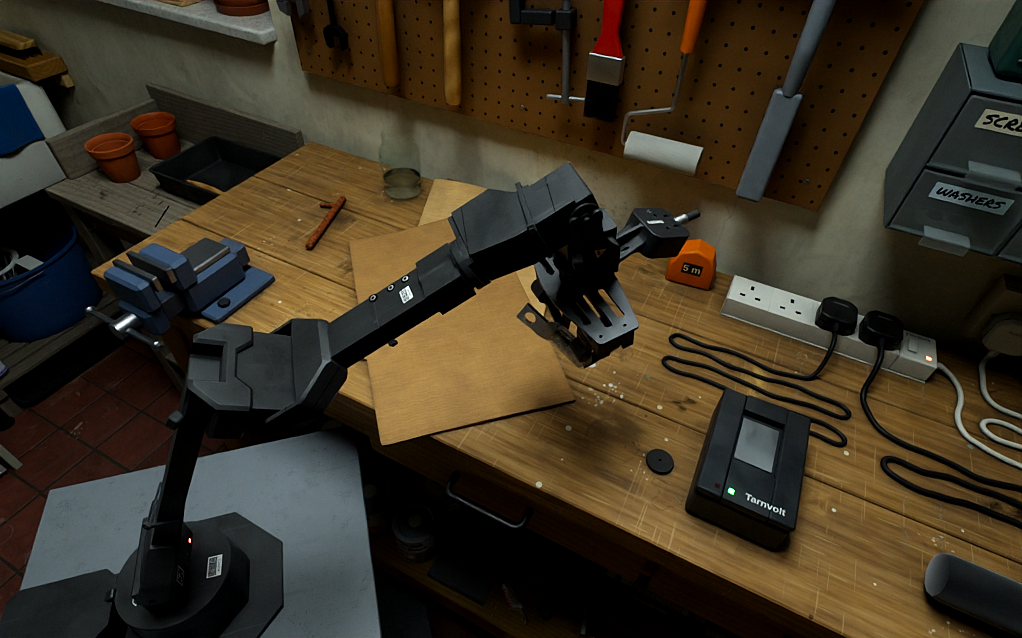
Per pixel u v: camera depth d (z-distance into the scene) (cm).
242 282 83.1
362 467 133.1
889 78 67.0
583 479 63.6
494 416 68.5
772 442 62.4
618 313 83.6
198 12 110.6
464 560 123.0
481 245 43.6
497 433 67.5
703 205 88.2
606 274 51.8
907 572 57.6
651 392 73.1
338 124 113.9
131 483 80.7
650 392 73.1
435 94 95.4
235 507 78.8
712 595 63.6
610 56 74.4
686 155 76.4
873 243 79.9
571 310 50.8
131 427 169.5
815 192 76.8
